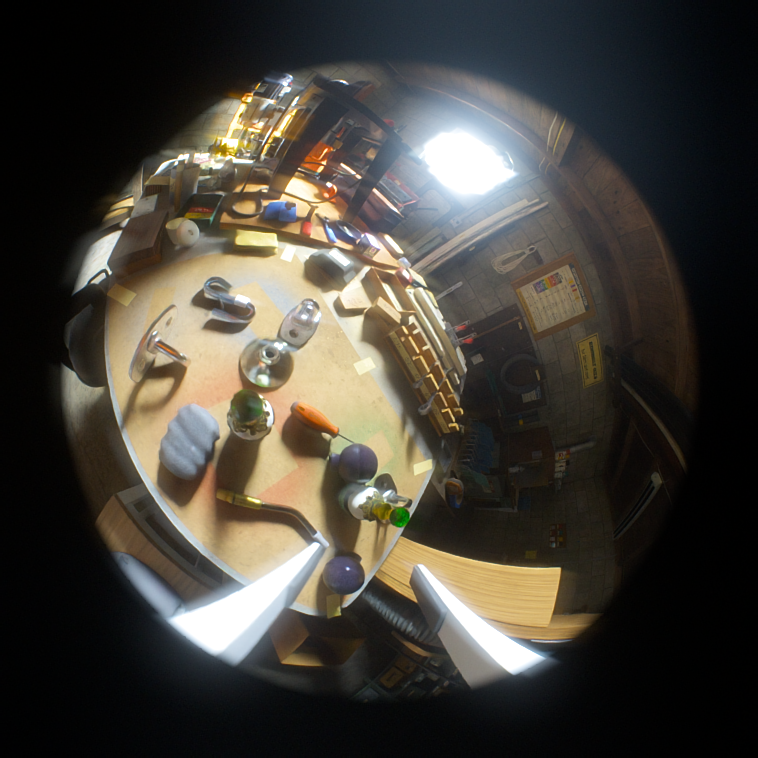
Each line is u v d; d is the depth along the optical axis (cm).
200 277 13.1
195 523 6.7
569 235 53.8
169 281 9.1
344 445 23.6
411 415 36.8
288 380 20.8
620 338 56.1
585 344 87.3
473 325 156.9
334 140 17.8
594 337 77.6
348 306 31.9
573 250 58.9
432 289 165.0
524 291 110.1
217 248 15.0
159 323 6.8
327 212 38.5
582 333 86.4
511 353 145.7
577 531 68.1
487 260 117.4
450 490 54.6
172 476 7.0
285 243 26.0
